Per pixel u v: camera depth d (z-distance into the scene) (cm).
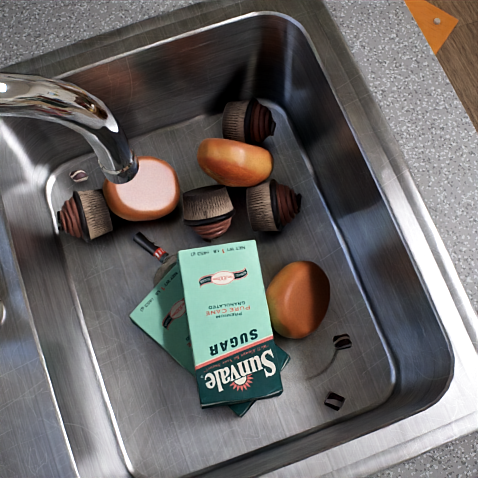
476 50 175.3
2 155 71.1
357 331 77.7
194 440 74.1
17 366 60.0
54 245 80.1
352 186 72.4
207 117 87.0
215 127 86.5
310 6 72.0
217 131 86.3
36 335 61.2
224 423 74.7
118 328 78.4
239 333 69.5
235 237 81.7
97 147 38.4
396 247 65.5
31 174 79.7
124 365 76.9
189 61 75.6
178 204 83.2
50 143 80.1
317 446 60.5
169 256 81.1
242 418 74.8
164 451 73.7
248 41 76.0
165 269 80.4
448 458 56.9
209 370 68.3
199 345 69.0
